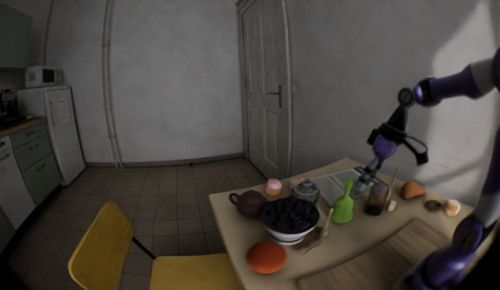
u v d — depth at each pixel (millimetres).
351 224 362
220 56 2422
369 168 288
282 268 262
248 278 240
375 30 651
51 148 1213
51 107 1267
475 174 179
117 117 2054
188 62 2304
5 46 655
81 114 1882
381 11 596
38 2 1232
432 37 392
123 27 2014
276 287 206
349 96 850
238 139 2555
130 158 2115
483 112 198
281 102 1558
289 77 1384
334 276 194
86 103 1905
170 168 2197
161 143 2243
